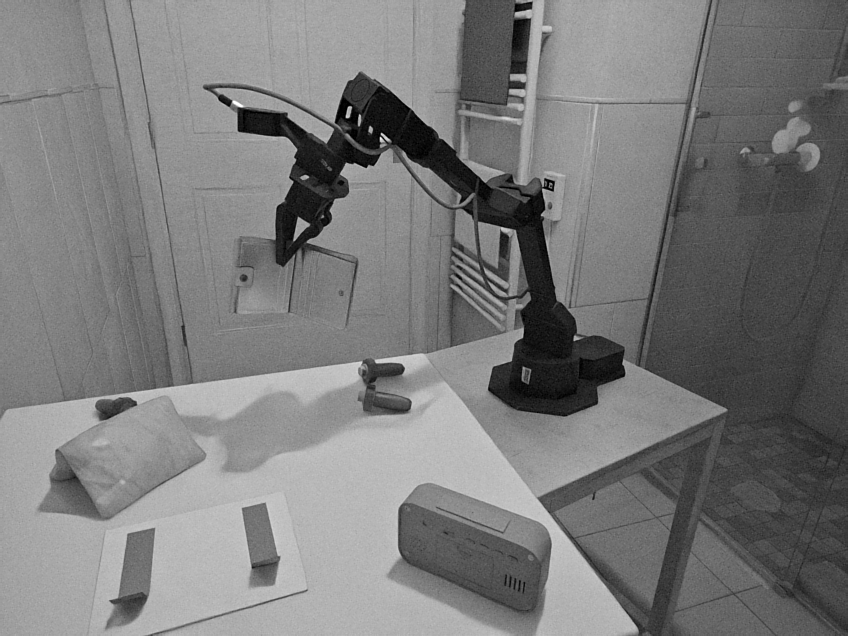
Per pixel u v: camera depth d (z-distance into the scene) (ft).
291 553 1.812
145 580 1.708
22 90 3.943
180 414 2.548
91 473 1.963
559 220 5.960
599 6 5.065
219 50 6.843
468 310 8.579
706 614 4.959
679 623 4.871
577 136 5.537
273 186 7.624
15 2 4.053
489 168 6.794
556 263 6.139
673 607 4.131
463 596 1.686
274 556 1.795
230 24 6.779
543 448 3.094
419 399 2.699
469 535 1.631
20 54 4.005
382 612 1.632
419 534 1.728
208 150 7.207
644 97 5.371
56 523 1.933
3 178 3.331
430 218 8.500
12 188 3.459
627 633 1.593
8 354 3.084
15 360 3.169
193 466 2.216
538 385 3.487
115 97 6.676
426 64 7.587
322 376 2.887
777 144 4.697
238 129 2.061
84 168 5.391
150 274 7.555
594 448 3.103
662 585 4.076
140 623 1.580
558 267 6.110
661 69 5.316
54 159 4.425
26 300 3.448
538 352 3.555
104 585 1.693
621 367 3.879
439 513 1.653
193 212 7.428
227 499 2.049
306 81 7.281
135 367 6.747
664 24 5.156
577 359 3.501
